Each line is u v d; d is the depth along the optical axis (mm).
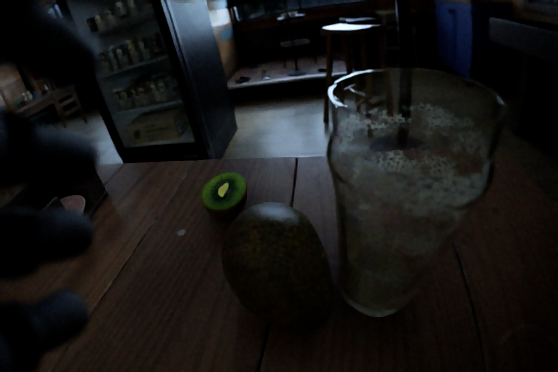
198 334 178
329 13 3028
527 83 787
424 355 102
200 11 1658
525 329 68
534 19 811
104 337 193
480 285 114
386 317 137
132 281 242
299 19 2984
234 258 153
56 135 53
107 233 322
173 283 228
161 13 1259
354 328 141
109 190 421
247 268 145
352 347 131
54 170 52
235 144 2082
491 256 124
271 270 137
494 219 145
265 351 152
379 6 2659
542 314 65
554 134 774
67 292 59
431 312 122
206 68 1704
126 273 254
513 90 1309
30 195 387
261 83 2746
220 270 226
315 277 134
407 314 131
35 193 398
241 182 274
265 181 321
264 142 1972
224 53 3261
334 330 146
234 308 189
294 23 3318
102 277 257
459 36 1648
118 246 294
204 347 167
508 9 1063
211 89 1766
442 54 2102
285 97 2705
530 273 91
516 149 900
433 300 128
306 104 2384
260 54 3792
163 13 1255
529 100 819
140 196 377
